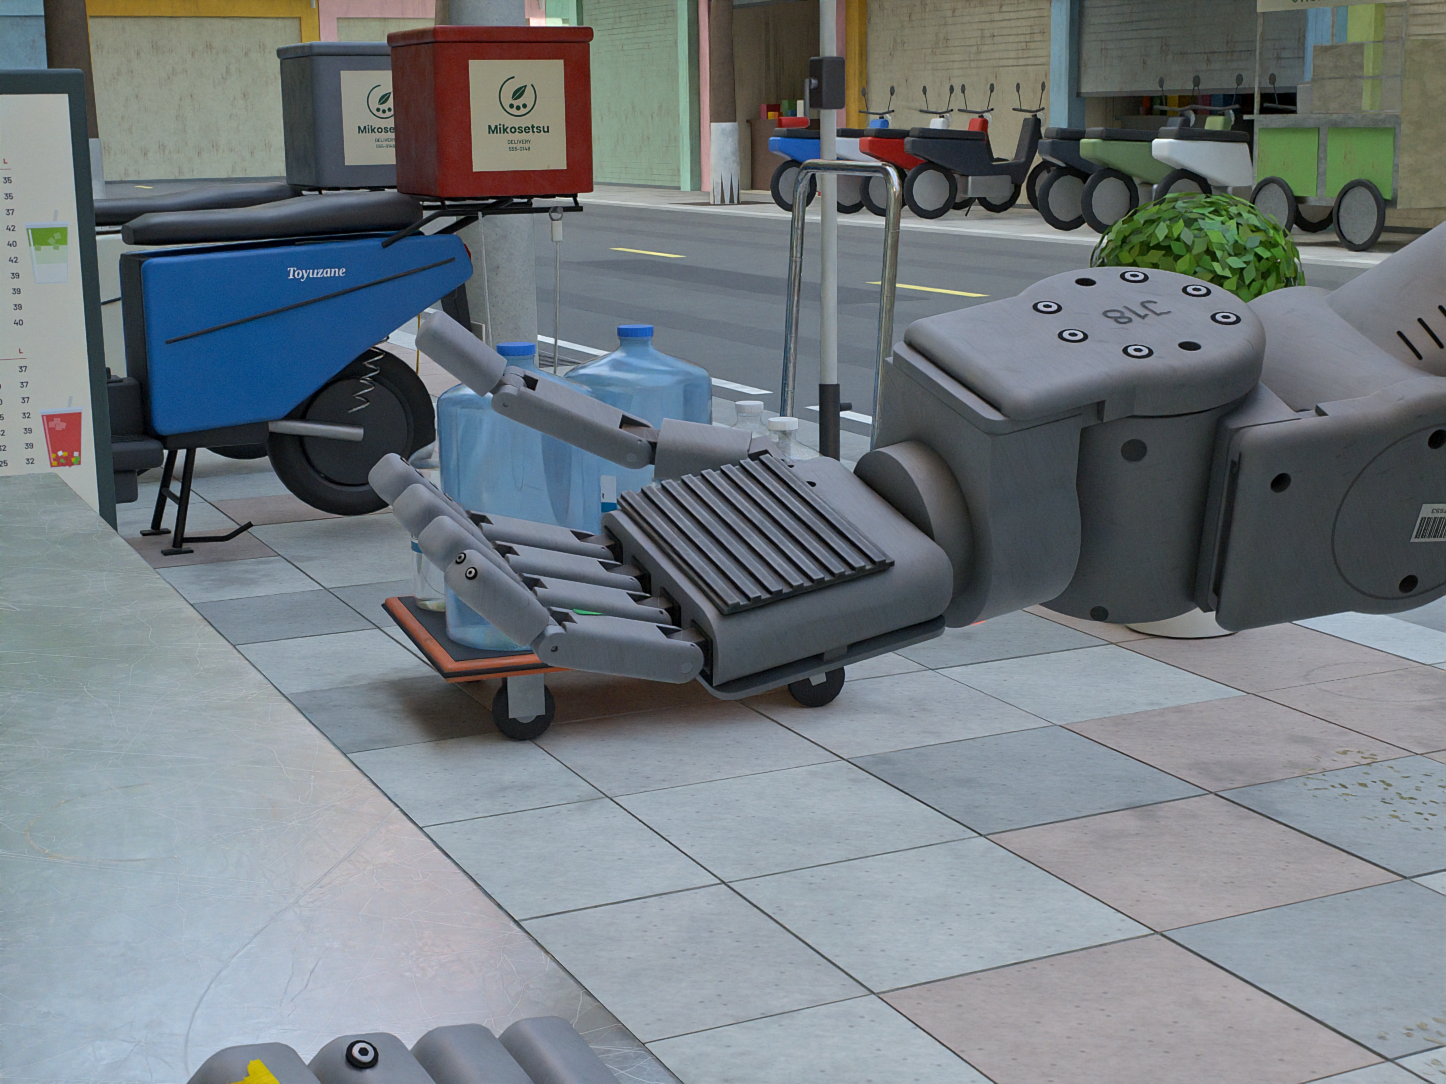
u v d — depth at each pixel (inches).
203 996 20.54
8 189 131.21
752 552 24.61
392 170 235.16
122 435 192.42
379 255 196.43
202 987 20.76
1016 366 25.15
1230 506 26.13
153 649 34.11
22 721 30.11
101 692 31.58
